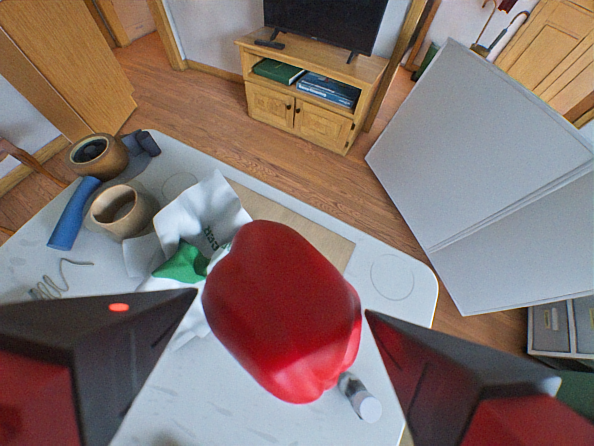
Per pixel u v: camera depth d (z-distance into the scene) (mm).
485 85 688
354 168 1429
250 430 223
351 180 1375
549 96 1758
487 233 790
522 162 641
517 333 977
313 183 1336
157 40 2262
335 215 1236
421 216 1073
